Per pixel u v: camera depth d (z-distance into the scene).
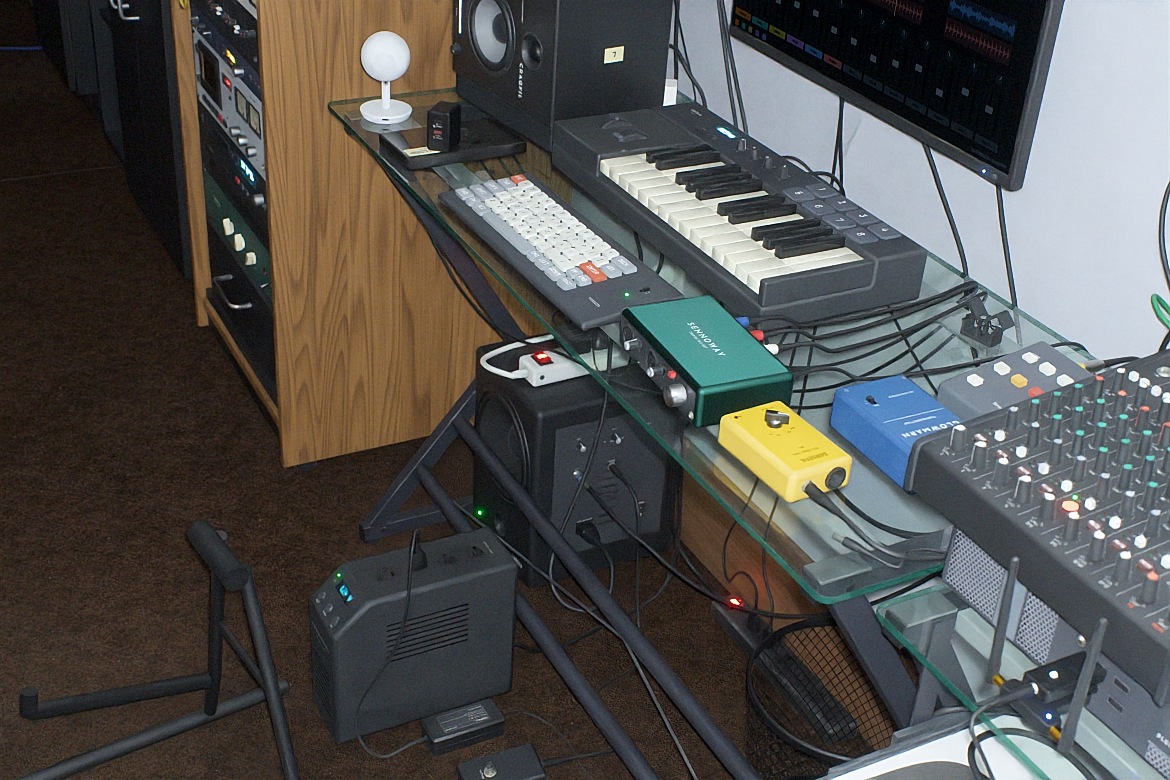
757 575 2.301
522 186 1.811
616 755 2.065
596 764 2.048
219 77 2.549
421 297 2.530
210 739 2.045
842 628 1.283
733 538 2.346
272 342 2.543
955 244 1.761
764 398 1.400
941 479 1.123
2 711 2.067
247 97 2.415
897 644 1.192
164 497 2.523
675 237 1.682
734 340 1.450
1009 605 1.038
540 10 1.891
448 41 2.322
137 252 3.311
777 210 1.685
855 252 1.618
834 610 1.251
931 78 1.587
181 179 2.907
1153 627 0.962
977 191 1.709
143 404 2.771
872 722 2.096
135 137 3.186
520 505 2.208
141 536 2.426
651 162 1.805
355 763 2.023
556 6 1.860
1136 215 1.508
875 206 1.882
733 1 1.893
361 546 2.439
